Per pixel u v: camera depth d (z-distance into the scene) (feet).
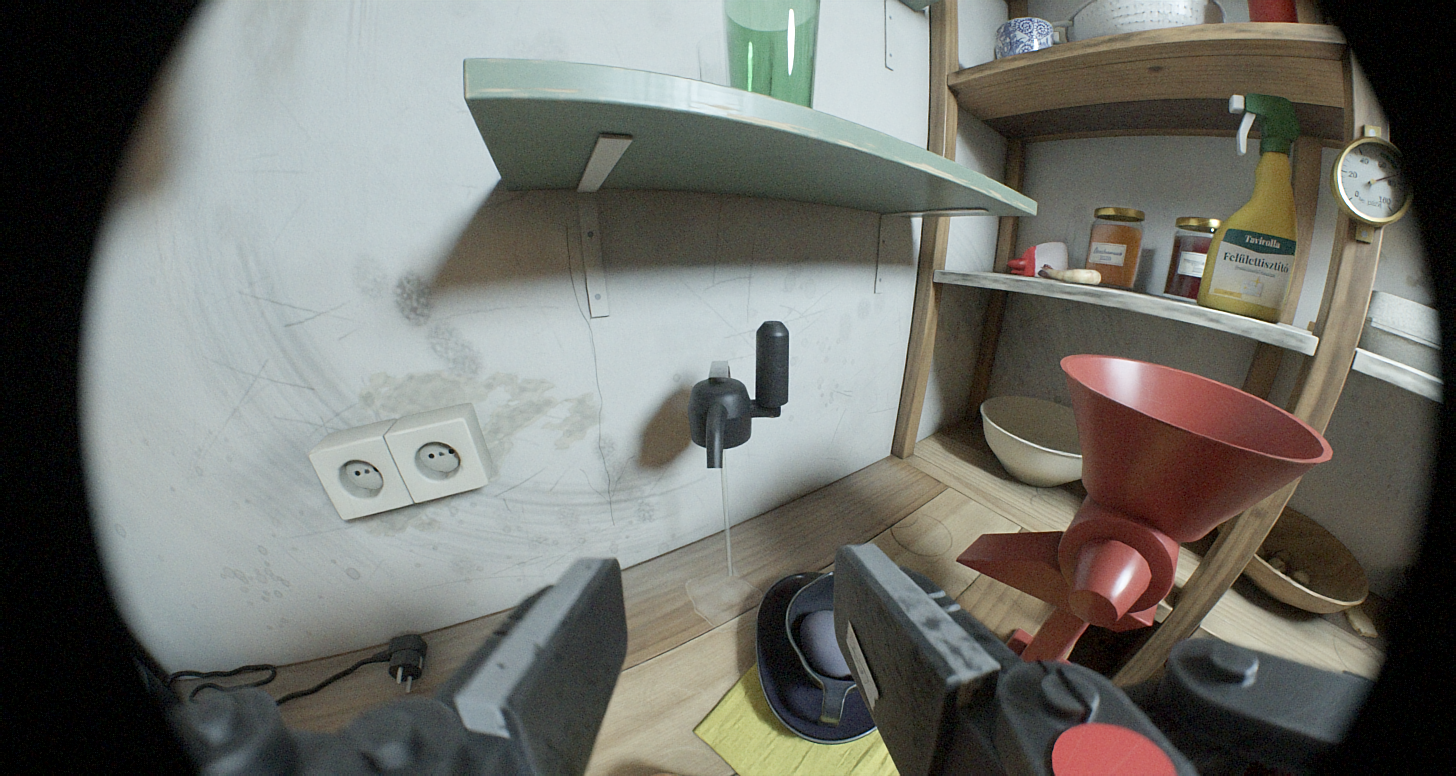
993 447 1.986
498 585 1.167
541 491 1.166
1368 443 0.615
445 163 0.724
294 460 0.680
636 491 1.382
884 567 0.171
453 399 0.925
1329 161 0.579
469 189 0.782
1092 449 0.637
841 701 0.748
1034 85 1.241
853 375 1.869
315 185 0.551
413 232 0.738
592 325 1.095
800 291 1.500
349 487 0.725
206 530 0.504
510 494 1.106
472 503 1.039
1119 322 1.812
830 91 1.246
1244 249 0.737
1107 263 1.476
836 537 1.633
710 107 0.483
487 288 0.893
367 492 0.765
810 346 1.634
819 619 0.991
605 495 1.312
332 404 0.724
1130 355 1.788
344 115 0.533
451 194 0.761
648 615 1.235
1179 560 1.191
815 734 0.783
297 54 0.391
